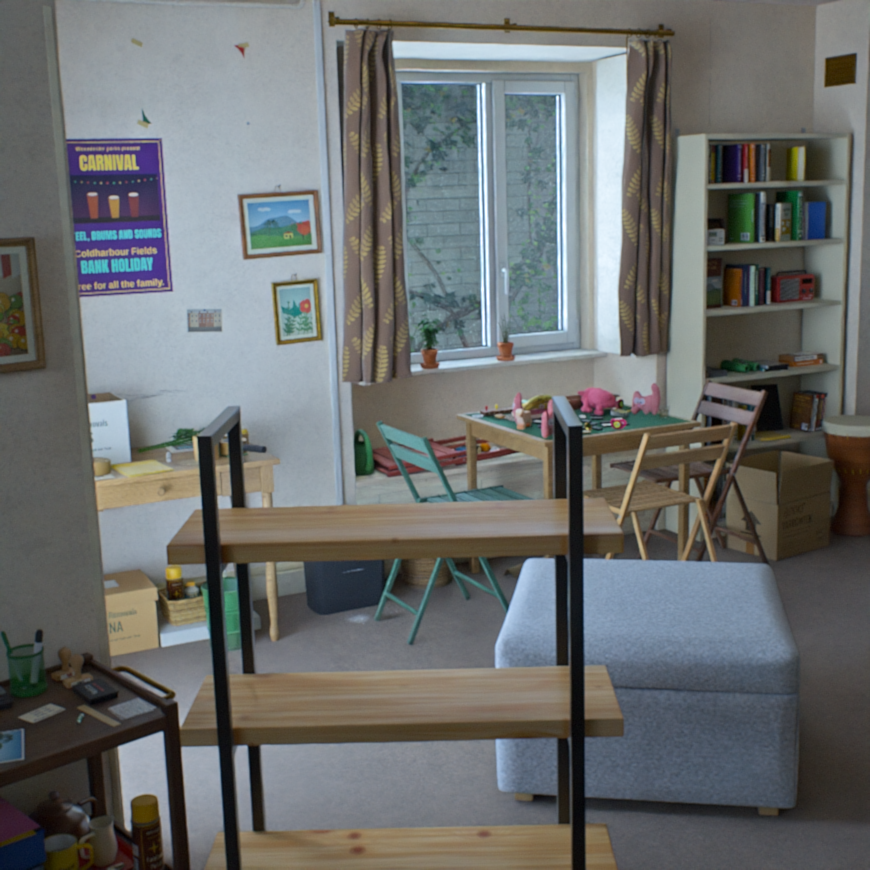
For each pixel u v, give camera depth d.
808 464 5.746
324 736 2.620
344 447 5.263
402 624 4.830
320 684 2.837
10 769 2.407
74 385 2.884
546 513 2.701
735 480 5.274
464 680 2.834
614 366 6.240
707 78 5.777
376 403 5.900
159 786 3.547
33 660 2.777
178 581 4.794
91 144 4.606
